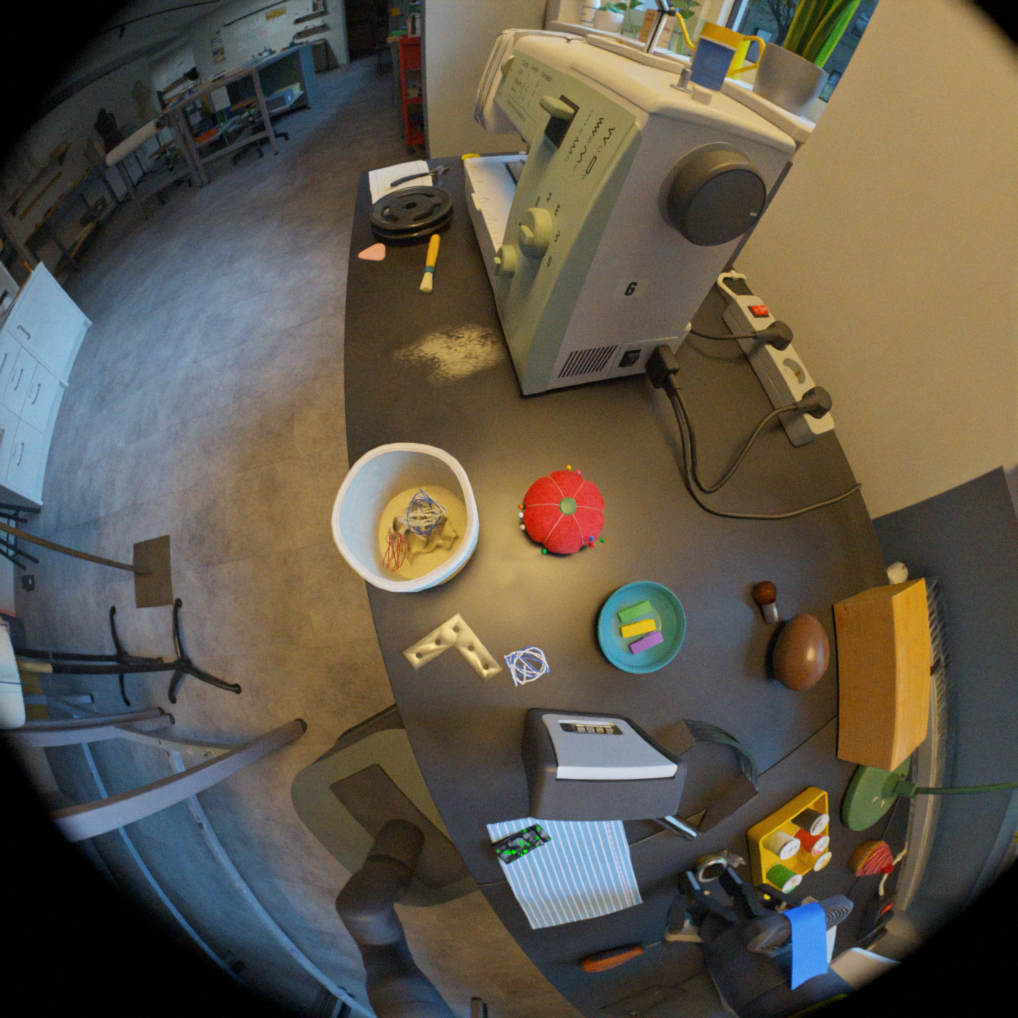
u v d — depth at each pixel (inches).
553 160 7.87
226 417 40.95
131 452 35.47
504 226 13.70
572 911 6.43
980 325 7.57
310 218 59.56
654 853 7.95
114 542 29.55
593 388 15.09
